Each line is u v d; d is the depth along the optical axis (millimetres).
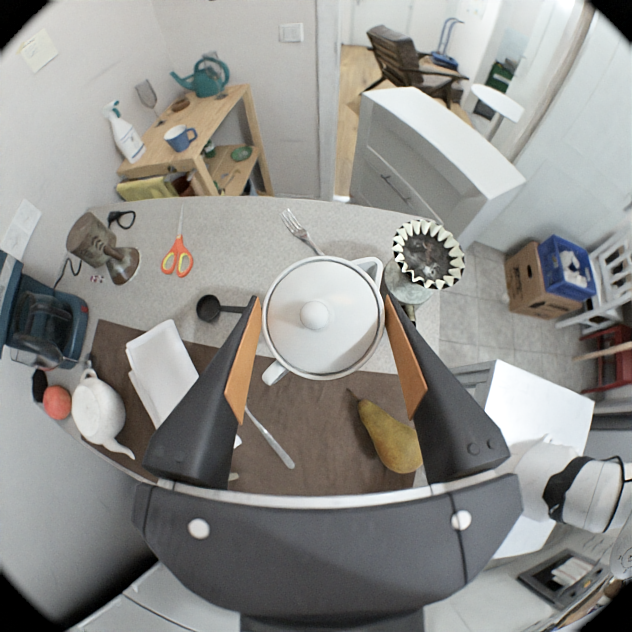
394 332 134
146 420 377
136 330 426
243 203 503
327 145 1098
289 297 145
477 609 433
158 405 333
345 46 2712
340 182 1630
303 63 671
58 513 315
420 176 940
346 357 141
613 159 408
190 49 546
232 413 97
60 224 448
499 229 1296
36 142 240
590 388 1165
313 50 607
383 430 326
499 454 61
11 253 279
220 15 410
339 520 51
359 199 1534
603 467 137
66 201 446
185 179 908
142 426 373
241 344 115
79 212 514
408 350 112
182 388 348
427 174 895
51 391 319
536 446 310
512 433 328
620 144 310
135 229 498
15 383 308
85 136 414
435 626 408
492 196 688
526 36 846
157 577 554
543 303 1121
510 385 353
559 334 1304
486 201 699
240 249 471
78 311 399
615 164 419
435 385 90
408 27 2144
